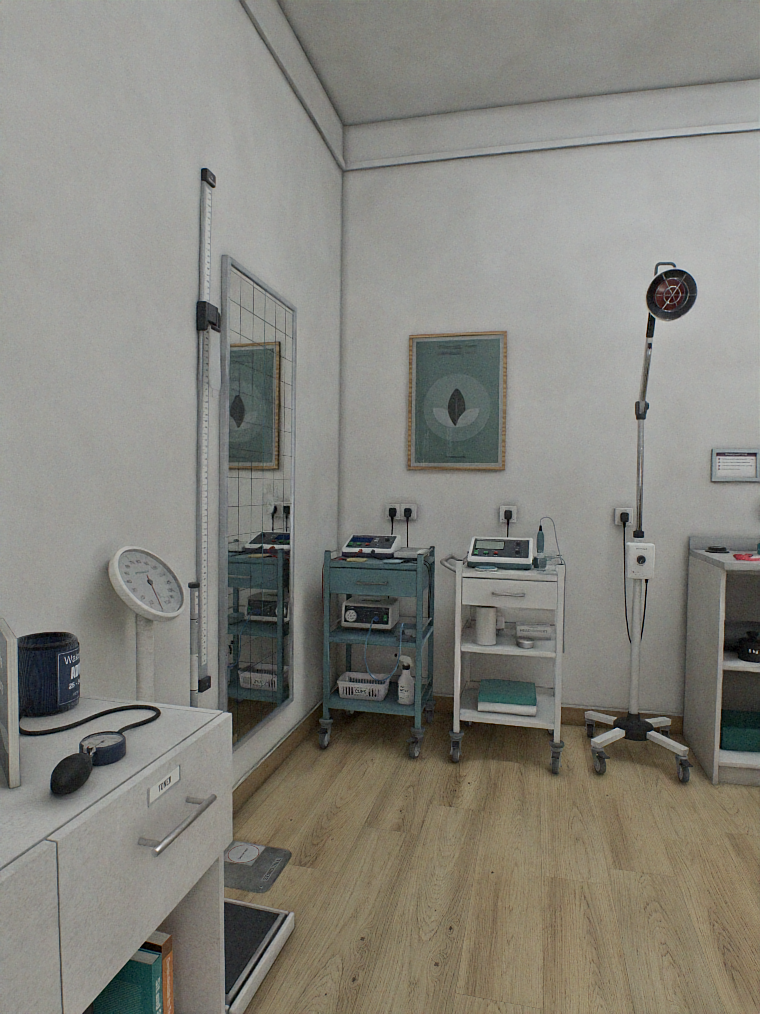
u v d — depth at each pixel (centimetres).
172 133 172.1
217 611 203.7
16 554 122.6
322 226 296.8
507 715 261.3
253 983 134.7
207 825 106.5
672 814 217.3
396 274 320.2
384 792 233.1
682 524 289.7
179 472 180.3
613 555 297.4
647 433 292.7
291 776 245.1
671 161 287.7
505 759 263.1
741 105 279.8
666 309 230.6
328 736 272.8
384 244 321.5
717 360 284.8
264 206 232.7
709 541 284.2
